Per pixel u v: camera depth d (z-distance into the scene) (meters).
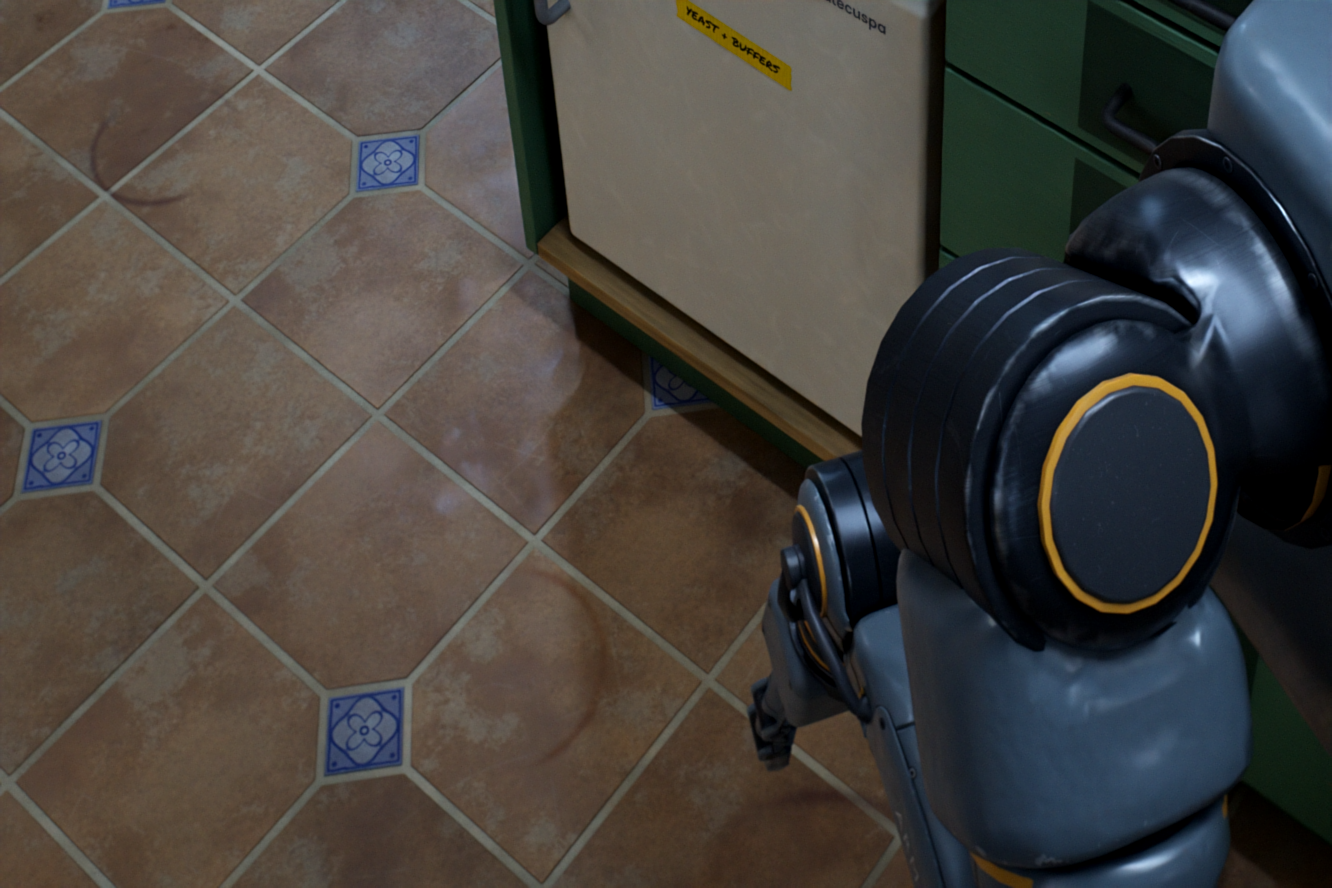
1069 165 1.491
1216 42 1.342
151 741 1.876
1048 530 0.610
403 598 1.977
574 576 1.995
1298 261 0.650
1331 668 0.707
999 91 1.501
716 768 1.859
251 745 1.874
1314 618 0.708
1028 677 0.626
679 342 2.018
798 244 1.831
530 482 2.066
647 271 2.021
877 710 0.846
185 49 2.485
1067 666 0.630
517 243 2.279
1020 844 0.635
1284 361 0.640
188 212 2.309
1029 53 1.462
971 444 0.613
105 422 2.116
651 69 1.849
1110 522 0.616
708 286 1.962
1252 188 0.663
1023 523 0.611
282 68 2.464
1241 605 0.765
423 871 1.794
